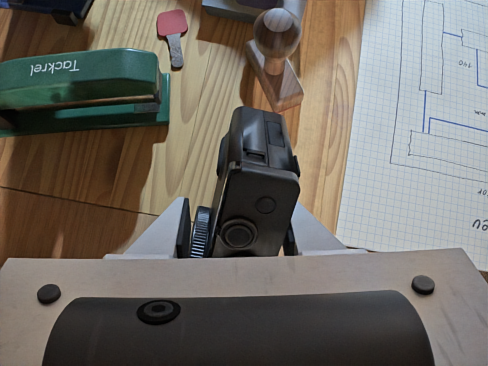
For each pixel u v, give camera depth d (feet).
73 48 1.000
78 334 0.231
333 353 0.221
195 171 0.905
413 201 0.864
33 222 0.892
